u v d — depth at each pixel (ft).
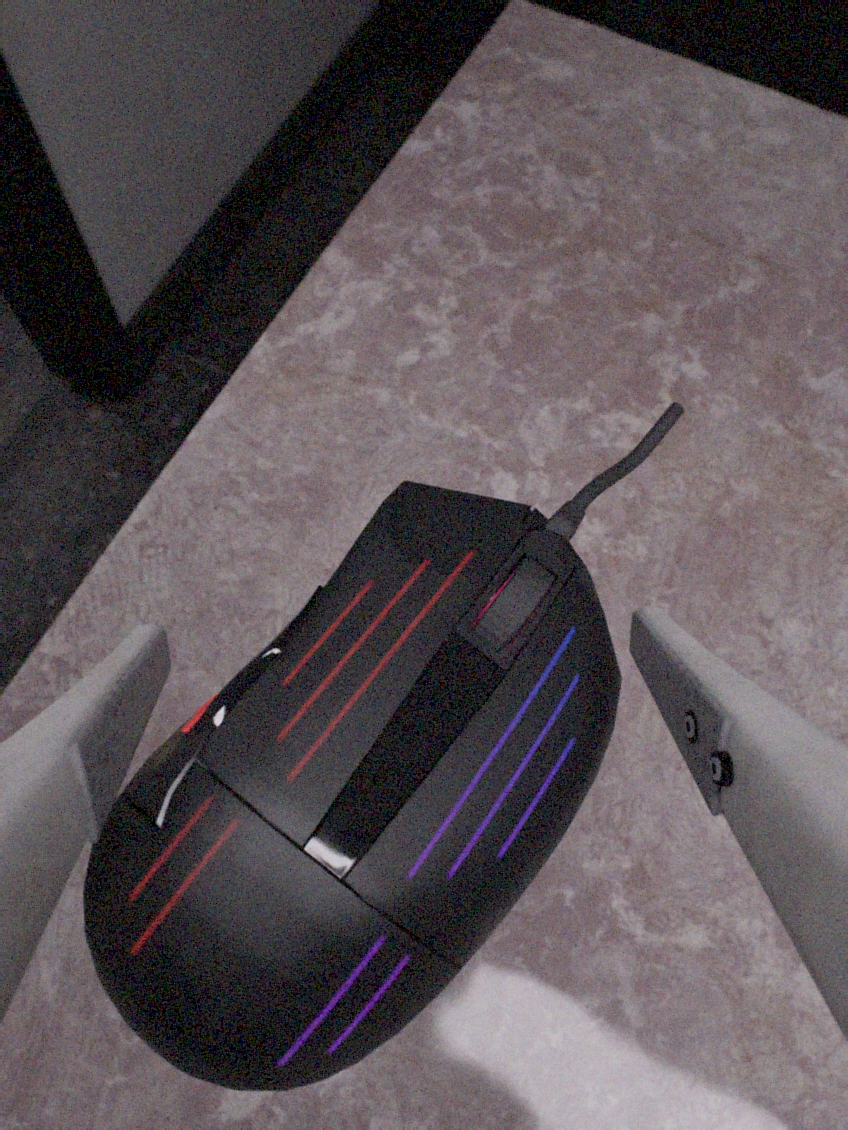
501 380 1.611
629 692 1.376
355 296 1.677
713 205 1.822
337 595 0.399
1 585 3.898
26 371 4.374
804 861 0.248
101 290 3.755
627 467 0.493
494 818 0.364
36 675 1.344
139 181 3.749
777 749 0.276
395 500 0.441
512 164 1.844
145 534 1.451
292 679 0.370
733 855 1.280
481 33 5.064
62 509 4.066
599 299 1.701
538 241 1.756
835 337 1.691
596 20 5.722
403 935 0.341
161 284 4.225
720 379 1.635
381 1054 1.154
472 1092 1.140
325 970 0.331
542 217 1.784
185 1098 1.122
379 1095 1.134
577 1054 1.164
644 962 1.215
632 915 1.240
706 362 1.650
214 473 1.504
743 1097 1.150
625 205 1.809
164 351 4.460
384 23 5.280
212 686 1.350
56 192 3.235
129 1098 1.119
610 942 1.224
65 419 4.268
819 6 5.913
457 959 0.365
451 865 0.352
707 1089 1.153
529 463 1.540
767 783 0.274
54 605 3.870
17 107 2.881
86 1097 1.117
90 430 4.248
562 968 1.207
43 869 0.268
